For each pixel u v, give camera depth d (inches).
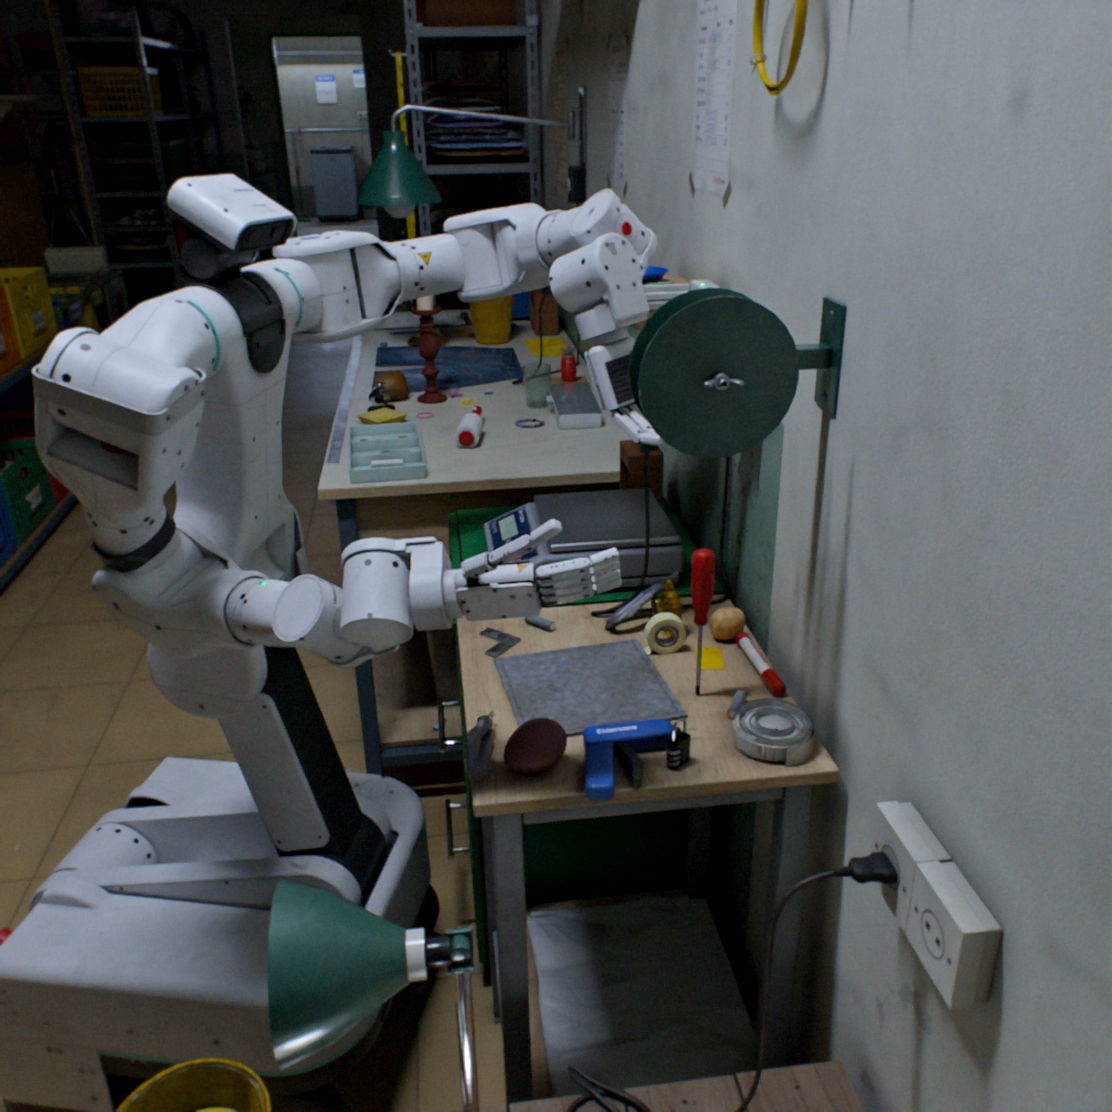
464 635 58.10
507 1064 51.74
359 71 536.54
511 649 56.52
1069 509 28.79
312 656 118.05
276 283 52.35
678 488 75.02
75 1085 59.96
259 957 57.26
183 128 329.16
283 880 34.98
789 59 43.51
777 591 54.32
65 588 135.96
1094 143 26.76
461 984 35.38
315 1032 32.40
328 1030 32.64
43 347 154.71
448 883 83.50
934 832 38.35
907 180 36.92
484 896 70.96
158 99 261.15
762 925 61.56
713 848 72.20
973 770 35.13
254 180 407.20
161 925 59.65
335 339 57.07
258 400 50.76
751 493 57.63
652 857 70.49
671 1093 45.92
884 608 41.25
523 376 108.25
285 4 319.19
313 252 54.99
